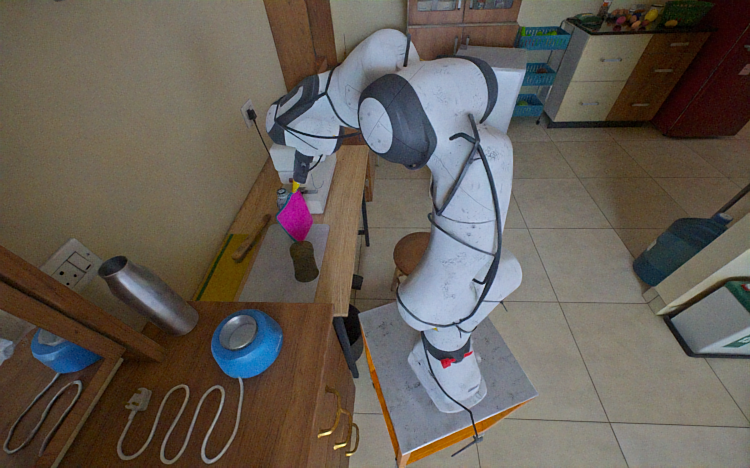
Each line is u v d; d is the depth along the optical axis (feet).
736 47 7.204
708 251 4.337
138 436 1.861
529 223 6.859
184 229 2.845
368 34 9.218
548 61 9.312
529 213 7.087
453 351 2.170
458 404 2.226
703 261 4.406
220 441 1.827
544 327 5.127
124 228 2.216
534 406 4.311
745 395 4.312
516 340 4.988
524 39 8.157
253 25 4.194
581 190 7.601
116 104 2.147
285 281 3.013
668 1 7.752
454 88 1.160
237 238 3.459
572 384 4.494
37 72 1.673
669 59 8.019
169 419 1.919
